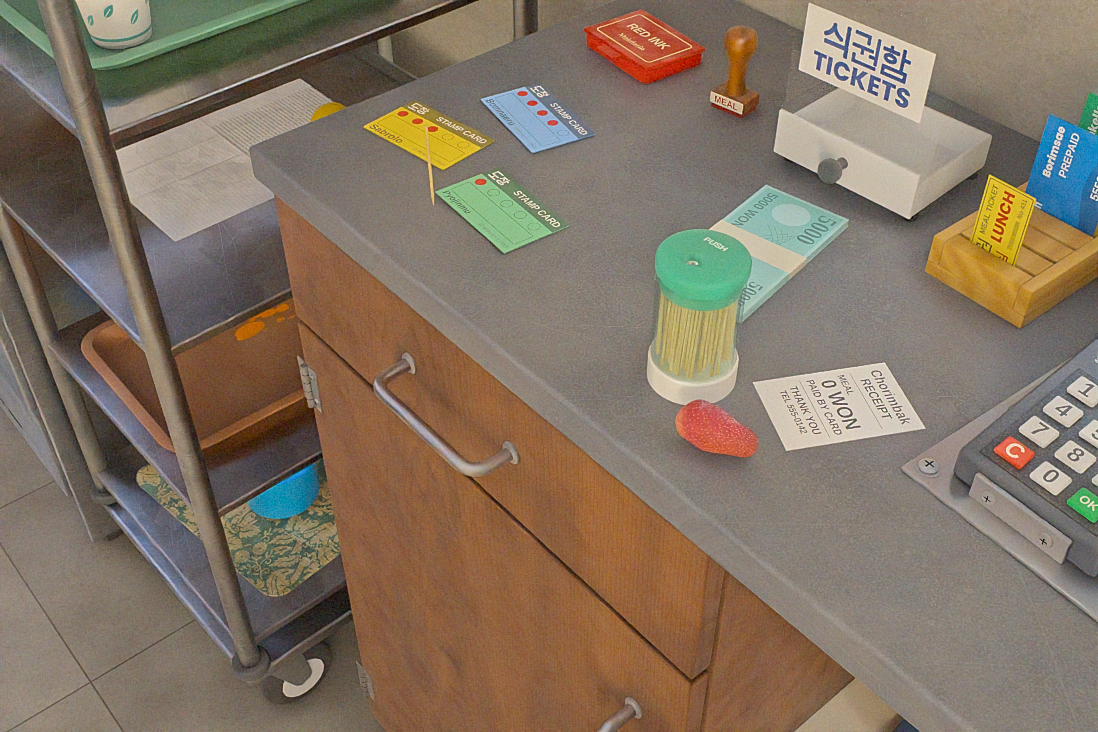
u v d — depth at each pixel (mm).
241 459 1402
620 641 877
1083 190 823
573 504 837
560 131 989
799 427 740
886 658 618
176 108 1047
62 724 1657
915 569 660
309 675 1649
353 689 1696
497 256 869
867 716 1047
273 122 1488
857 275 851
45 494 1967
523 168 953
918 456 718
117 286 1250
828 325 811
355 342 1018
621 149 973
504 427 867
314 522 1645
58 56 954
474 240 883
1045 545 658
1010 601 644
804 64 891
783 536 677
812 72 889
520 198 918
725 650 824
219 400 1470
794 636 905
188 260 1283
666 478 710
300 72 1580
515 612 1010
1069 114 954
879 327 810
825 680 1019
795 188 931
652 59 1047
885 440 732
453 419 931
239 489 1367
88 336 1529
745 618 817
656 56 1051
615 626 872
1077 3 908
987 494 679
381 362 993
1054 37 935
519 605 997
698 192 928
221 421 1443
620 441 732
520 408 834
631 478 734
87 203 1361
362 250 893
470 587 1067
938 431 738
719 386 749
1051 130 823
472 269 858
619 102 1027
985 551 669
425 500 1057
